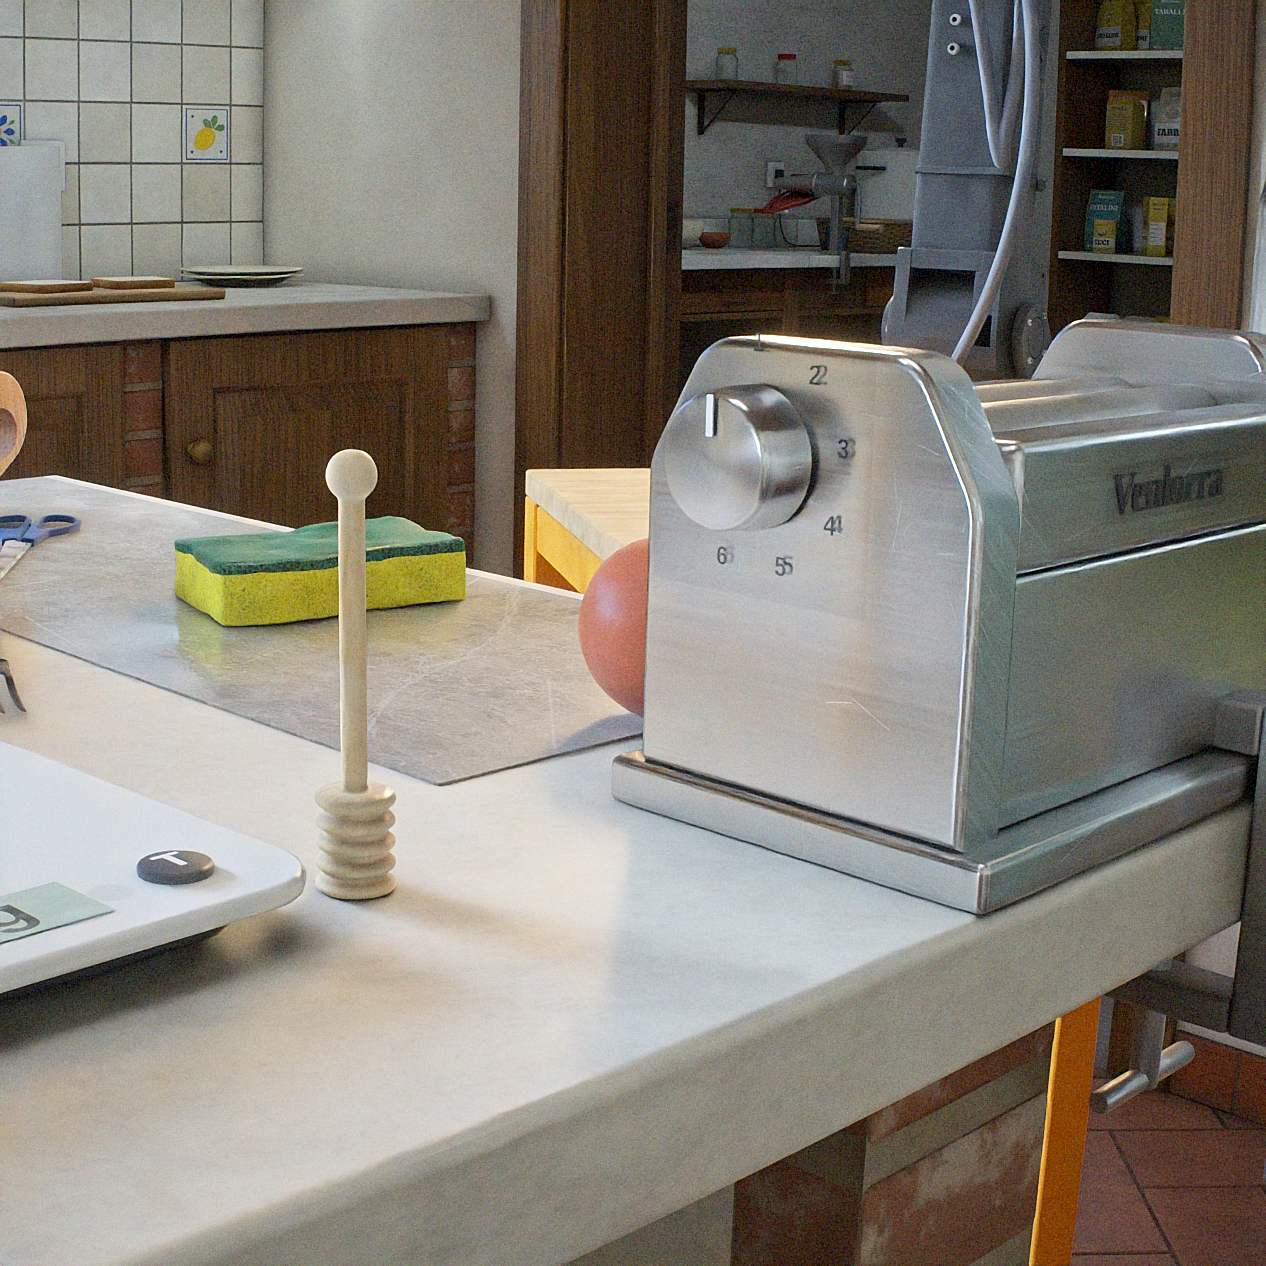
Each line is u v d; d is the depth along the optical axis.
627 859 0.525
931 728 0.489
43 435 2.621
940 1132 0.606
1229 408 0.581
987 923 0.484
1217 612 0.570
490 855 0.526
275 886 0.449
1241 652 0.586
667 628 0.550
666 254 3.120
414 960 0.454
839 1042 0.446
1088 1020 1.358
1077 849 0.509
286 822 0.550
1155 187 6.593
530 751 0.619
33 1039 0.405
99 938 0.415
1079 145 6.504
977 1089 0.617
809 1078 0.441
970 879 0.483
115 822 0.490
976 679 0.481
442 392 3.088
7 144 3.143
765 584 0.522
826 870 0.518
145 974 0.441
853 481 0.496
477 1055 0.404
